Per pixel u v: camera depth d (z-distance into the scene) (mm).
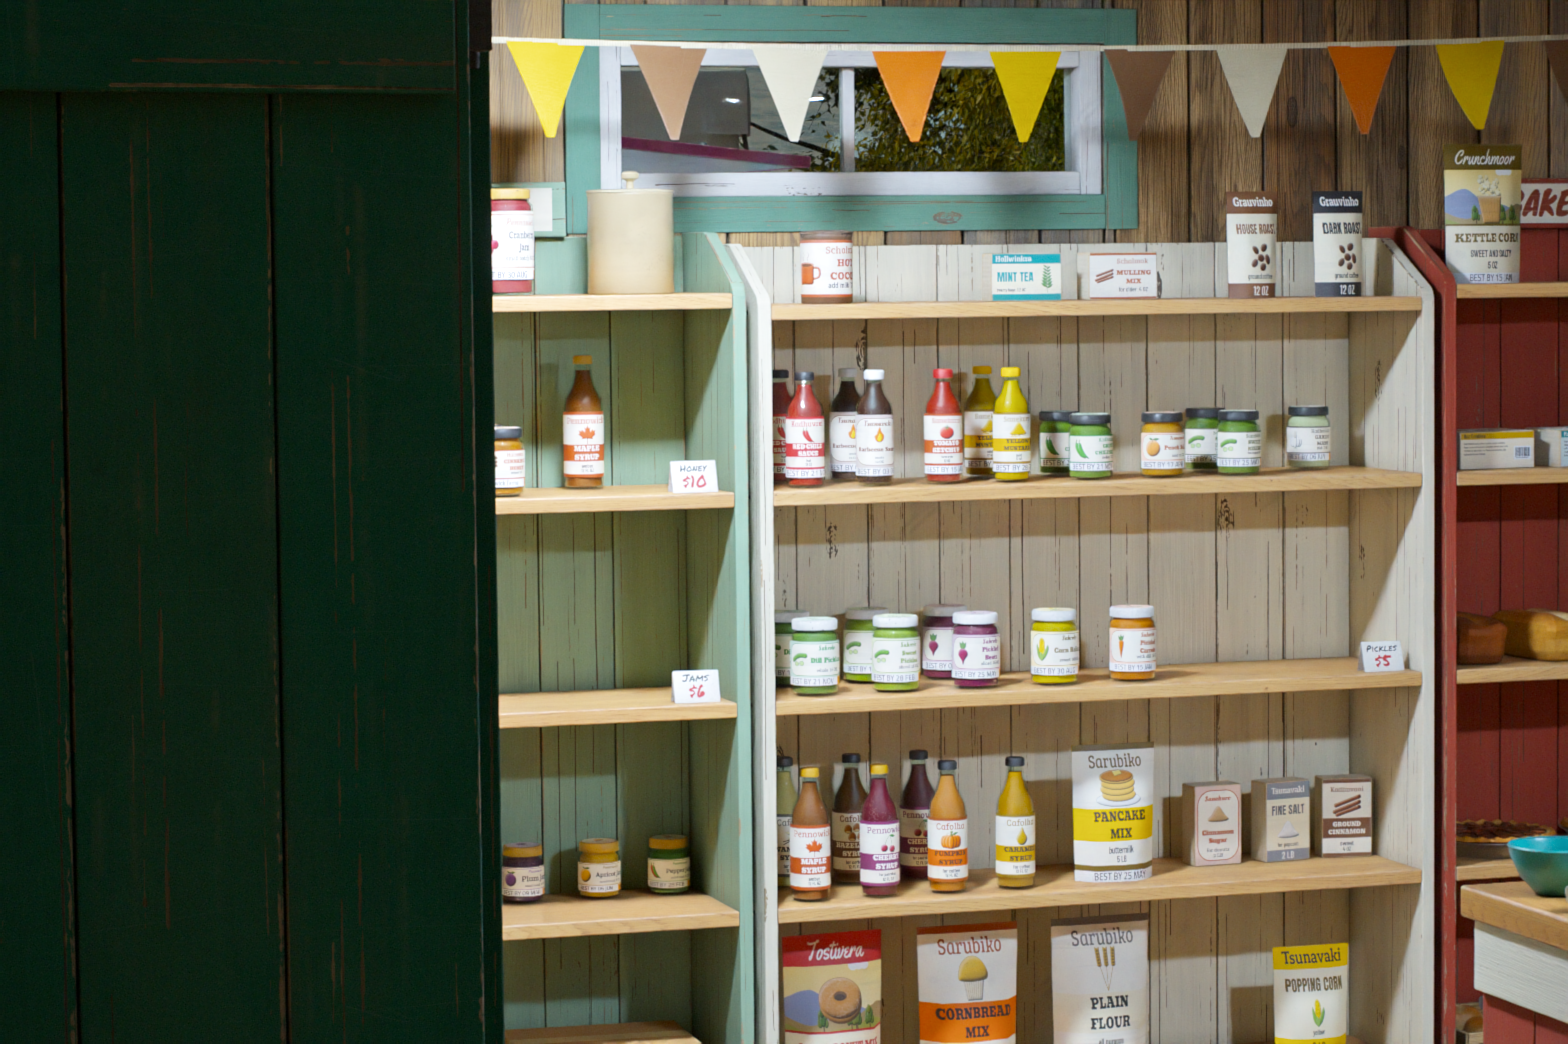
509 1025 6590
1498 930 4880
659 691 6556
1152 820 6708
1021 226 6783
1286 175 6928
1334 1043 6806
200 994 2438
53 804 2386
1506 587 7085
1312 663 6885
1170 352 6869
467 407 2507
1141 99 6477
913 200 6723
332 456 2463
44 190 2364
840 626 6720
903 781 6770
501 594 6544
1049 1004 6873
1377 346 6860
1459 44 6627
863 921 6763
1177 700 6910
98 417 2388
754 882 6458
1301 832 6868
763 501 6366
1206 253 6878
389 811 2494
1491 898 4875
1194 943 6946
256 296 2433
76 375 2380
